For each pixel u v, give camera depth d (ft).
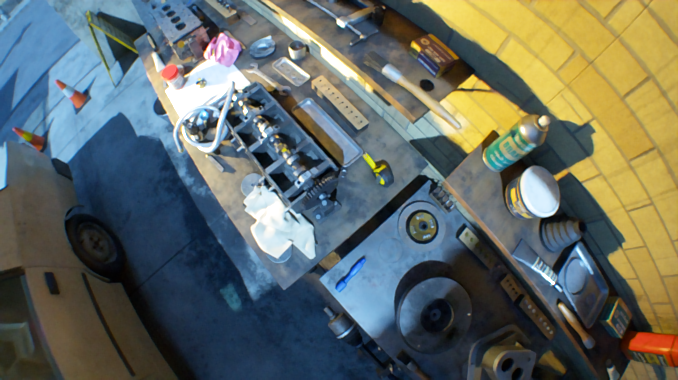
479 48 1.475
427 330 2.311
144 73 6.962
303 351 4.635
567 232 1.335
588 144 1.174
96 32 5.850
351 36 1.688
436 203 2.978
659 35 0.485
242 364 4.483
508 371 1.923
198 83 3.169
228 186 2.753
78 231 3.900
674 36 0.418
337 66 3.220
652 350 0.846
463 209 3.004
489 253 2.709
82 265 3.413
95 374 2.176
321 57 3.384
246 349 4.601
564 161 1.412
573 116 1.176
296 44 3.288
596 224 1.381
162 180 5.767
